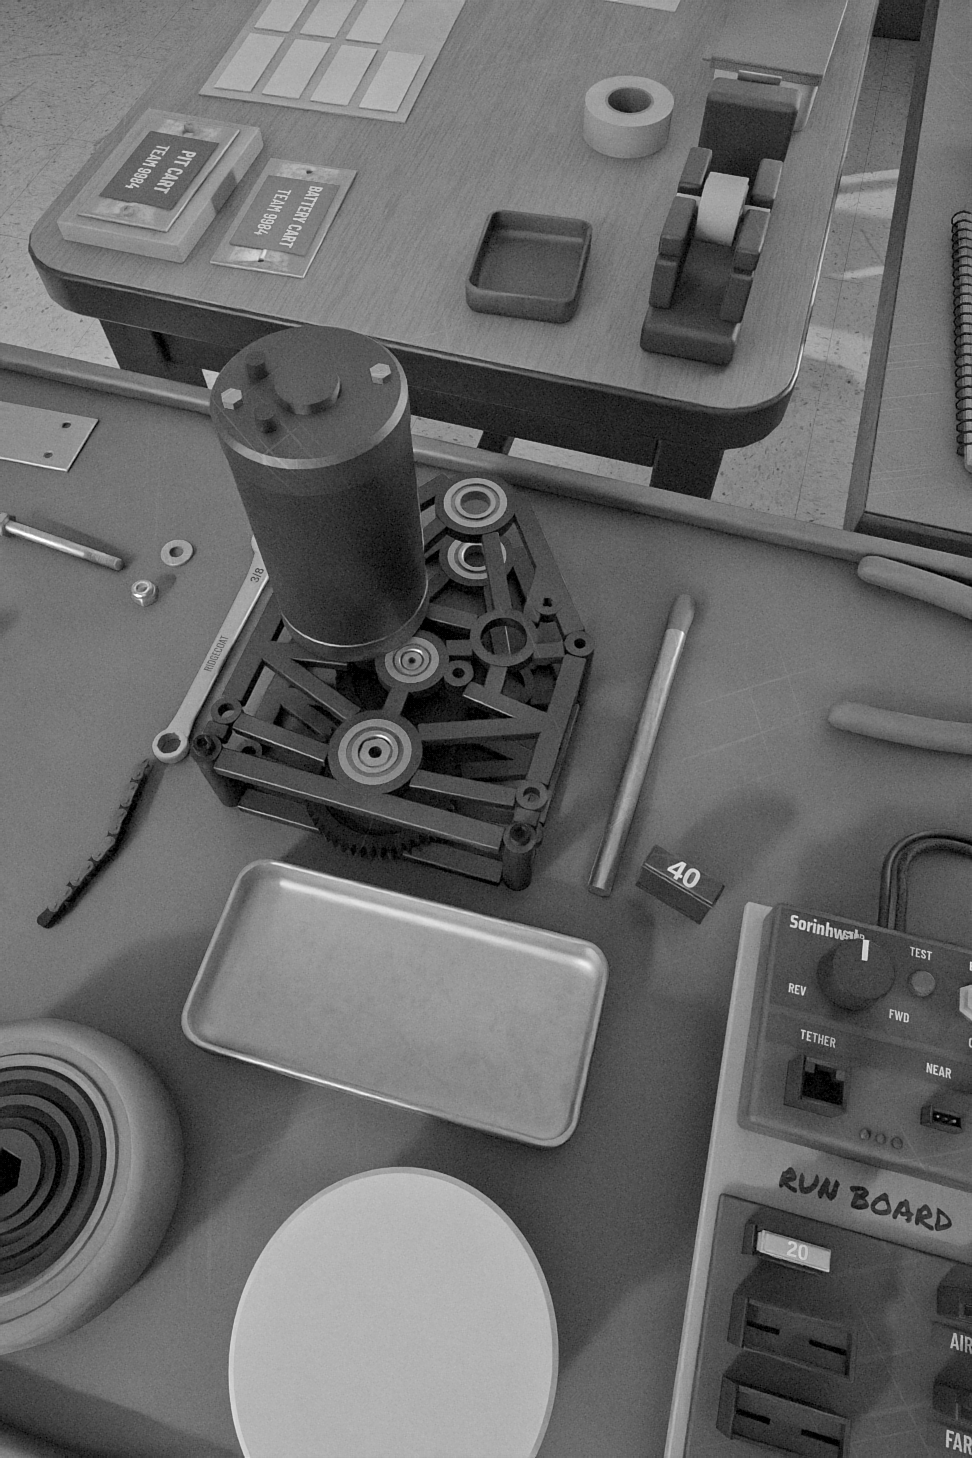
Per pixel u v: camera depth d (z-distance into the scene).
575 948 0.366
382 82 0.617
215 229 0.551
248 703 0.431
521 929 0.363
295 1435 0.253
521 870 0.366
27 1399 0.310
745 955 0.345
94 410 0.518
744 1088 0.315
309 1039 0.359
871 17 0.651
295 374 0.301
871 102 1.914
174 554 0.471
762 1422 0.268
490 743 0.413
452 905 0.368
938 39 0.674
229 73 0.624
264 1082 0.355
